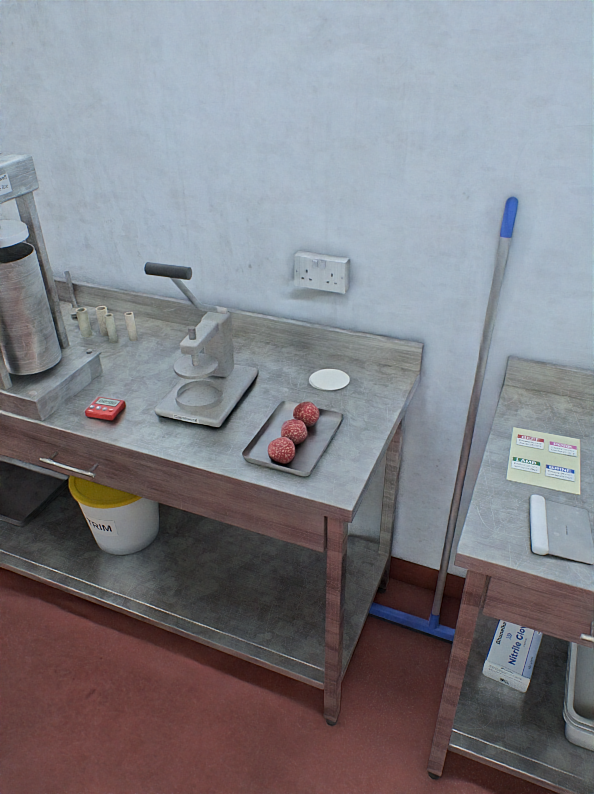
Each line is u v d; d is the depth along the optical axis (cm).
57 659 205.7
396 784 173.0
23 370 161.5
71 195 196.6
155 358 184.8
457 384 178.5
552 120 135.9
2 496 237.5
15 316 153.4
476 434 184.8
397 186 156.1
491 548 123.4
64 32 169.1
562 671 177.9
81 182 192.5
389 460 191.6
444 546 192.8
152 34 160.0
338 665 169.3
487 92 137.9
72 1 163.7
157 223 189.6
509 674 171.9
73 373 166.3
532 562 120.4
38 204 203.6
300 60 149.5
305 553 214.8
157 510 217.5
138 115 173.4
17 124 190.5
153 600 199.8
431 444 192.9
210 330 156.7
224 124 165.1
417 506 208.2
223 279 190.9
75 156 188.4
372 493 212.9
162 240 192.1
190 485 153.4
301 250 175.6
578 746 160.9
